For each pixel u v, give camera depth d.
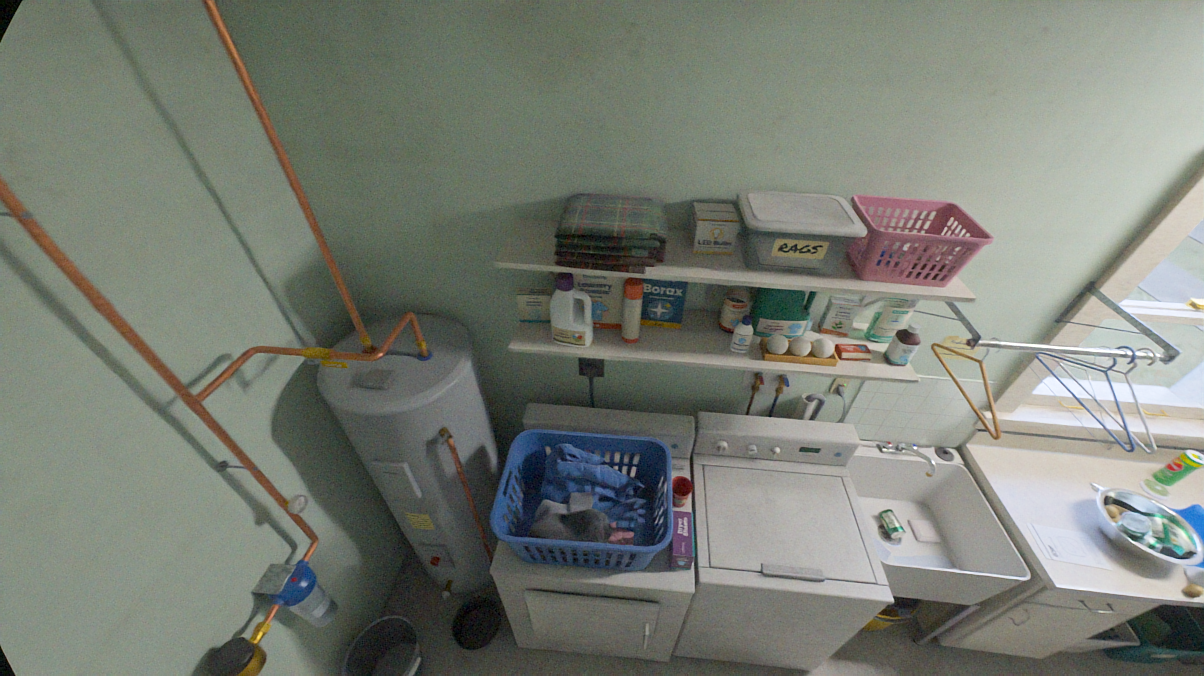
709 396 2.081
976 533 1.999
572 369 2.032
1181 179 1.338
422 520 1.877
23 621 0.932
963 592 1.867
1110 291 1.563
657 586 1.591
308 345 1.648
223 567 1.388
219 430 1.221
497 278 1.738
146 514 1.159
